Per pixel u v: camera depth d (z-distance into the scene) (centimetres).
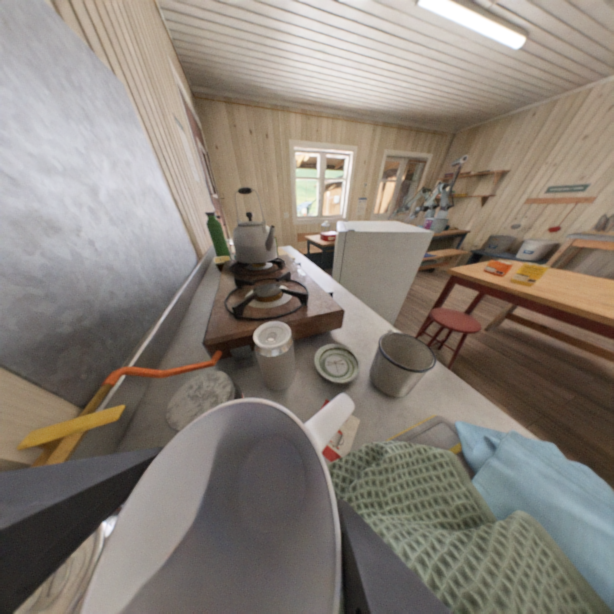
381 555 5.1
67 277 21.7
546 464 19.4
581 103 189.2
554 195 217.1
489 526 14.1
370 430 23.8
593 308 77.3
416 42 134.3
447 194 256.3
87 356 22.1
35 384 17.0
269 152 227.7
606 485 18.3
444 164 321.8
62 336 19.9
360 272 142.1
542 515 15.6
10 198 17.9
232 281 52.8
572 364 134.3
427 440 22.4
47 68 25.1
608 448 88.5
